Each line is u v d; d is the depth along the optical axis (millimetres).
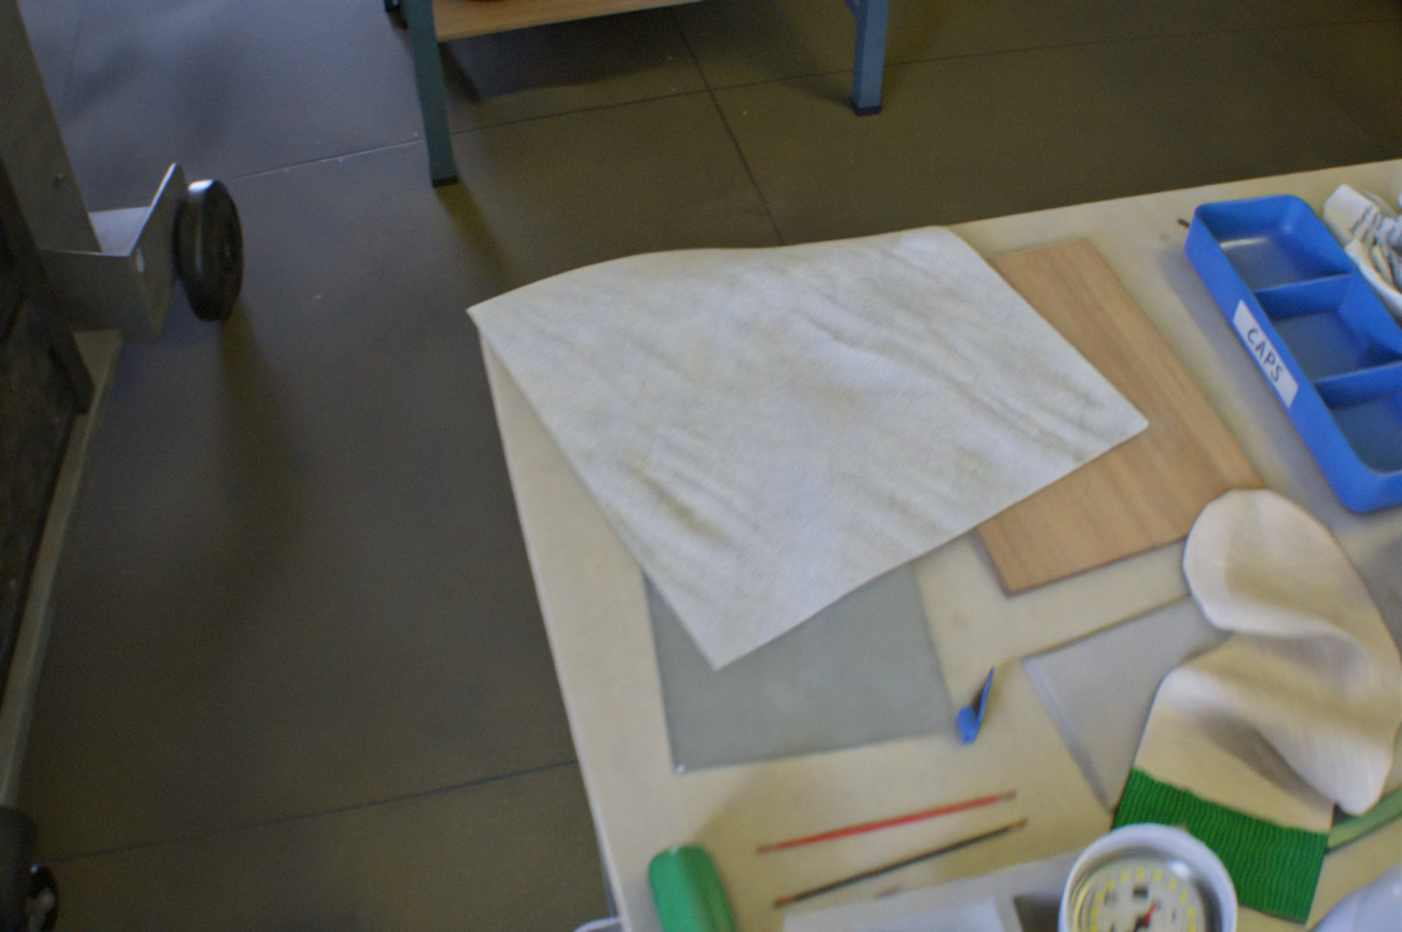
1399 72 2186
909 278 666
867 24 1900
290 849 1263
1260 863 469
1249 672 518
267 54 2160
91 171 1964
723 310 657
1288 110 2082
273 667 1400
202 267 1610
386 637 1428
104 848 1252
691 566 561
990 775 500
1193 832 479
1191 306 667
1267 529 568
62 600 1447
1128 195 1918
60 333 1373
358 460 1586
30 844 1149
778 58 2129
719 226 1857
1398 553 565
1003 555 559
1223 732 505
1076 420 606
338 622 1439
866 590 556
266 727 1352
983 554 567
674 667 532
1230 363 641
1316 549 563
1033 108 2053
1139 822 482
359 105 2053
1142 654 531
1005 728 513
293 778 1315
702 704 521
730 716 518
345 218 1874
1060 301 659
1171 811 485
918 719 516
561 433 608
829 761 505
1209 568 556
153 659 1401
